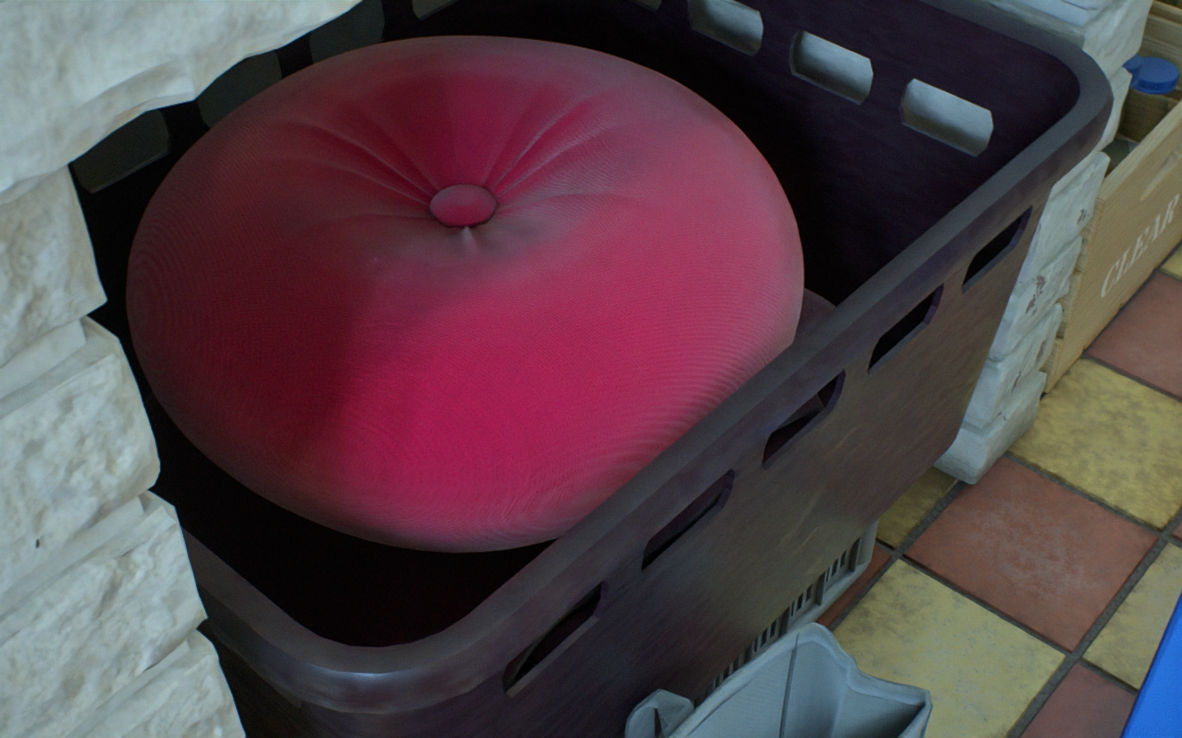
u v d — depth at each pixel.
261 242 0.707
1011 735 1.088
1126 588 1.184
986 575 1.189
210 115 1.111
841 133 0.995
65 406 0.417
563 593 0.591
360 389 0.663
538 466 0.670
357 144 0.770
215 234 0.720
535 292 0.684
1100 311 1.351
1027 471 1.270
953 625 1.155
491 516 0.679
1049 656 1.135
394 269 0.690
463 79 0.805
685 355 0.694
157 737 0.519
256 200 0.728
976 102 0.913
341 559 0.826
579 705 0.721
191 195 0.748
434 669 0.560
